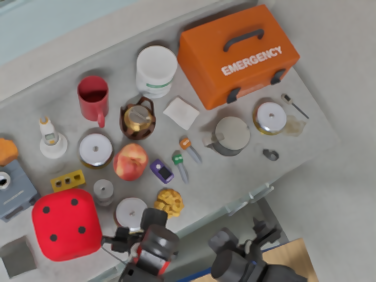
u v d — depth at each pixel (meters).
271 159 0.956
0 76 0.786
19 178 0.888
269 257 0.931
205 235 1.863
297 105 0.975
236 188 0.961
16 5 0.324
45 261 0.946
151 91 0.931
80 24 0.392
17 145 0.959
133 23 0.837
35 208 0.817
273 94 0.975
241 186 0.962
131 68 0.972
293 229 1.677
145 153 0.897
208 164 0.963
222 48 0.860
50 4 0.341
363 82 0.896
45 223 0.799
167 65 0.880
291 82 0.978
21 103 0.900
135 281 0.603
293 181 1.480
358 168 1.095
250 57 0.860
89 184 0.956
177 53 0.976
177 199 0.940
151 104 0.916
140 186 0.958
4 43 0.361
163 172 0.925
